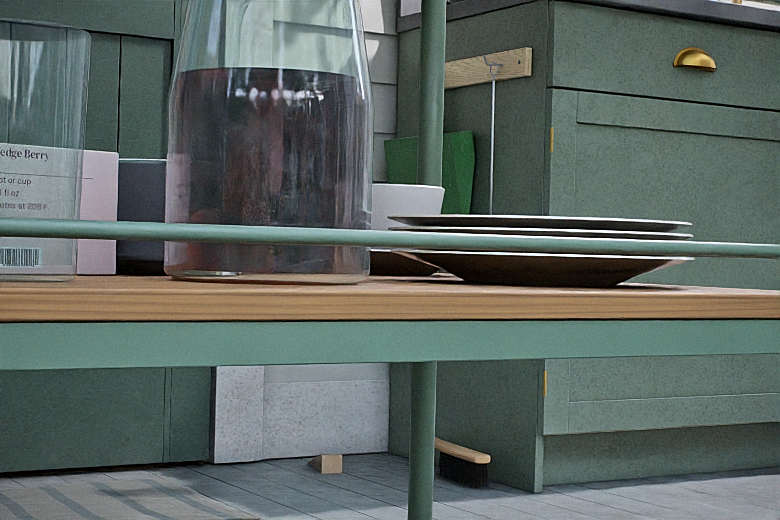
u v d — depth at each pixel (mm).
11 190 730
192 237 594
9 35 2395
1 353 548
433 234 659
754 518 2221
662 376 2536
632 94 2479
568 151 2404
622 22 2462
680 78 2536
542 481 2410
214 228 600
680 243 741
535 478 2402
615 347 712
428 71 1187
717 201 2599
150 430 2534
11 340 550
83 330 565
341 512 2178
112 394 2495
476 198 2572
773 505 2344
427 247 659
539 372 2399
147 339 579
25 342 553
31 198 739
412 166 2664
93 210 767
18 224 555
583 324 701
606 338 709
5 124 2394
